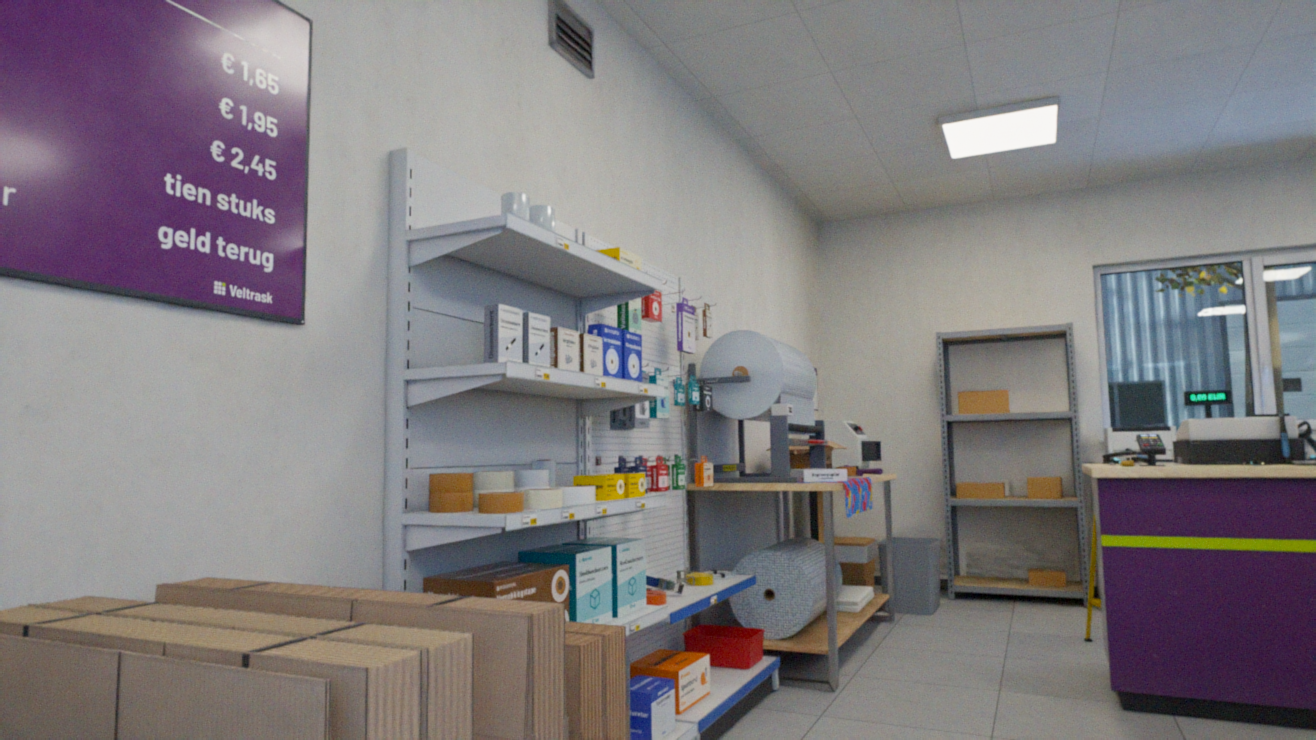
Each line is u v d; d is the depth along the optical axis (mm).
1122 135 4759
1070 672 3644
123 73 1507
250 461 1723
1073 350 5249
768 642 3616
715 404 3850
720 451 4255
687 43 3614
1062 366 5675
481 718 1151
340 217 1985
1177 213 5456
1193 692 2984
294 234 1839
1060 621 4717
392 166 2139
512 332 2052
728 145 4637
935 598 5050
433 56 2335
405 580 2031
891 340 6183
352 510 1969
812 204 5998
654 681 2554
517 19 2740
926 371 6057
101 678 967
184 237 1599
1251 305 5311
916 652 4046
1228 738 2795
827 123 4520
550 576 2150
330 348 1935
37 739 1010
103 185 1464
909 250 6180
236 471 1691
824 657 3975
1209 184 5391
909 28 3514
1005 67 3887
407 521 2024
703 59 3763
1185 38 3637
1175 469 3033
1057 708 3144
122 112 1502
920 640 4300
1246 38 3645
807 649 3496
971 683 3497
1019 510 5717
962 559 5848
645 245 3559
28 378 1352
